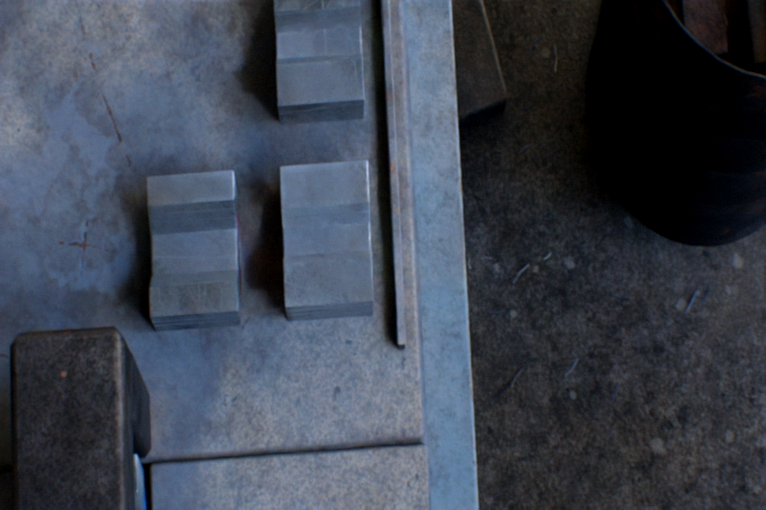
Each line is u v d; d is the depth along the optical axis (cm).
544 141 176.9
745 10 151.8
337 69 94.3
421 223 110.5
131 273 95.1
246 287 94.9
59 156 96.2
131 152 96.2
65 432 83.1
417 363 94.3
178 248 94.1
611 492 171.3
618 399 172.7
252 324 94.6
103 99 96.7
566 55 178.3
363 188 93.3
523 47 178.5
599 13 167.7
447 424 108.4
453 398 108.7
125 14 97.4
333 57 94.9
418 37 112.4
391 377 94.1
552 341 173.7
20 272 95.1
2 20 97.4
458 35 176.1
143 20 97.4
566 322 174.0
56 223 95.6
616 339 173.7
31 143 96.3
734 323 173.9
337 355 94.3
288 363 94.3
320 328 94.6
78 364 83.6
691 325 173.8
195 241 94.2
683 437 172.1
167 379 94.2
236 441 93.6
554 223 175.6
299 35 95.6
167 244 94.2
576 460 171.8
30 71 96.9
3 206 95.7
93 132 96.4
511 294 174.4
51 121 96.5
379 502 93.1
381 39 97.1
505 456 171.9
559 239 175.3
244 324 94.6
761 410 172.5
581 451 171.9
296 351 94.4
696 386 172.9
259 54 97.0
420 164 111.1
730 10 153.5
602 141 173.5
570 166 176.5
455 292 109.8
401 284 94.1
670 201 168.3
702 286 174.5
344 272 92.6
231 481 93.3
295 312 93.2
